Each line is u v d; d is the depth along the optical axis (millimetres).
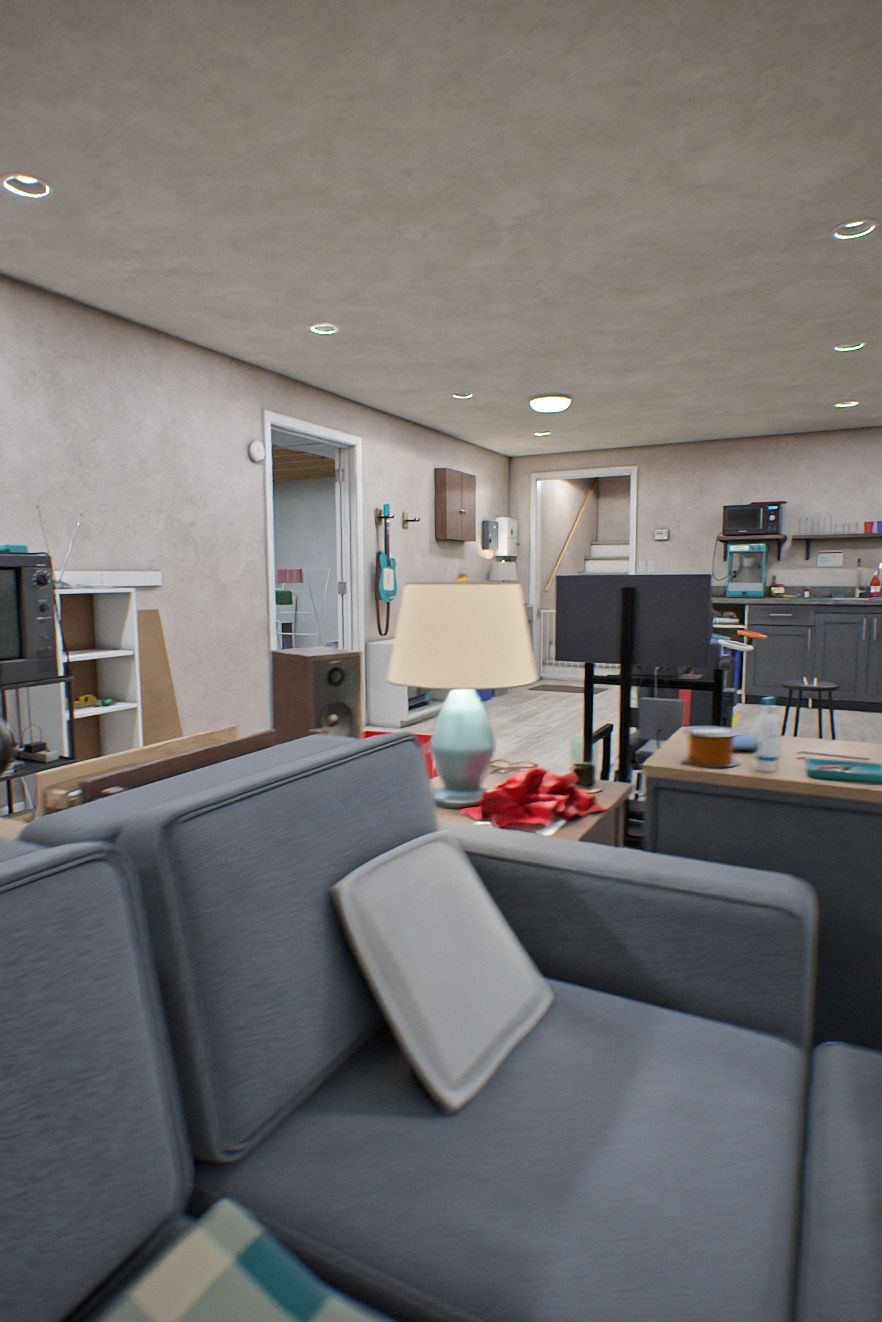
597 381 4920
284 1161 900
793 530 6820
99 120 2095
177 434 4011
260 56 1841
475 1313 723
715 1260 762
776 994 1179
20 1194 644
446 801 1739
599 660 3128
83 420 3514
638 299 3468
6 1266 622
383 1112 979
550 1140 926
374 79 1928
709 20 1729
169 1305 651
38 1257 646
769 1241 797
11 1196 638
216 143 2209
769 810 1353
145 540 3858
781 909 1175
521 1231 794
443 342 4089
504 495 7921
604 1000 1243
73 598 3467
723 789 1378
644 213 2647
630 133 2168
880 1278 739
